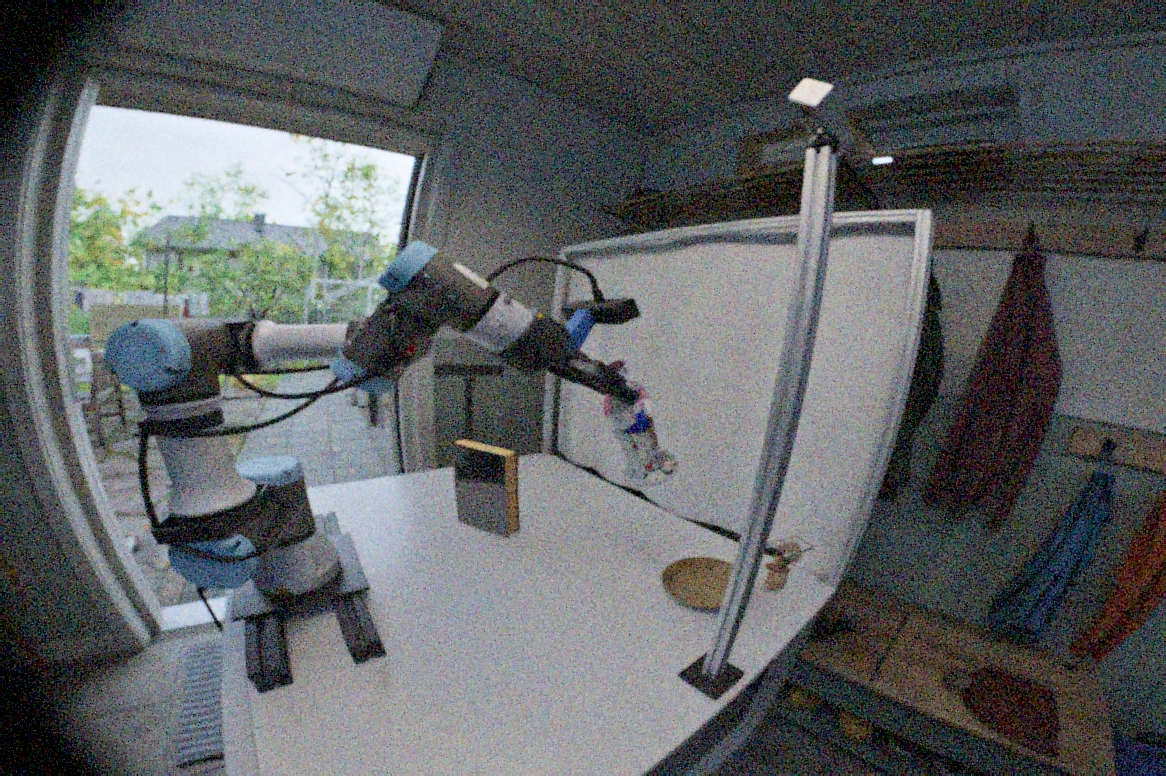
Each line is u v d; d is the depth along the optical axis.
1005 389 0.692
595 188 1.463
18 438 0.364
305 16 0.473
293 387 4.277
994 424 0.706
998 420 0.696
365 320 0.288
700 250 0.784
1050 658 0.642
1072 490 0.696
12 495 0.351
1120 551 0.607
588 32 0.812
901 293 0.545
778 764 0.704
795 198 1.048
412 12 0.646
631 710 0.334
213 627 0.755
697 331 0.801
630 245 0.927
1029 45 0.571
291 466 0.382
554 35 0.821
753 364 0.746
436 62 0.867
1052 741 0.401
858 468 0.605
